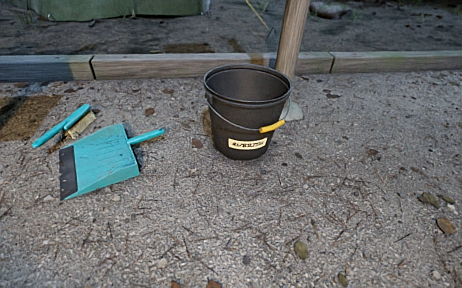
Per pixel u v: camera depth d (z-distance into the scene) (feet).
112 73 4.126
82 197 2.191
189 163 2.613
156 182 2.375
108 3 6.892
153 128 3.097
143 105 3.545
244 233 1.983
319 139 3.080
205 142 2.918
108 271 1.699
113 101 3.596
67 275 1.666
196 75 4.422
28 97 3.570
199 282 1.671
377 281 1.733
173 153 2.730
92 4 6.755
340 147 2.968
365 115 3.625
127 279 1.664
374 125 3.412
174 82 4.225
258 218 2.103
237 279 1.698
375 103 3.955
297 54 3.104
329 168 2.657
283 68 3.184
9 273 1.658
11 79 3.897
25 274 1.658
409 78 4.913
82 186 2.273
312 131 3.217
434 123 3.536
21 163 2.481
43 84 3.898
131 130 3.040
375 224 2.112
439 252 1.932
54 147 2.714
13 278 1.635
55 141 2.798
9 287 1.591
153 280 1.667
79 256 1.772
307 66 4.725
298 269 1.773
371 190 2.428
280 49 3.094
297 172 2.582
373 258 1.867
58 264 1.720
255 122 2.277
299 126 3.299
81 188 2.254
